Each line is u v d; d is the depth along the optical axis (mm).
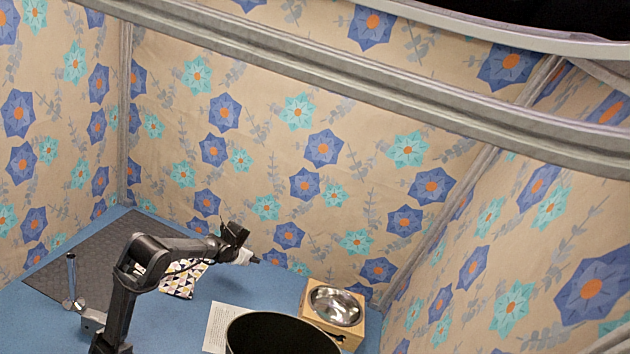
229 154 1375
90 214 1503
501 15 1330
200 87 1282
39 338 1114
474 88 1031
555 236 663
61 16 1012
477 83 1023
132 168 1559
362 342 1358
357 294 1407
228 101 1275
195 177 1477
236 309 1347
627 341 429
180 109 1349
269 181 1378
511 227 819
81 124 1251
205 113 1325
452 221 1182
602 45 632
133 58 1309
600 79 711
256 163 1358
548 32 915
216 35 398
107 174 1504
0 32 876
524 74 984
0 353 1058
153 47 1265
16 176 1084
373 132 1174
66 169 1269
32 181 1149
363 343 1356
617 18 1276
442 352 885
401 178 1219
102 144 1398
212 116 1322
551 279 626
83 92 1202
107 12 418
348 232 1381
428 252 1277
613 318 494
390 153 1190
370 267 1429
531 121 342
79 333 1152
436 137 1124
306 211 1392
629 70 672
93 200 1484
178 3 389
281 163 1326
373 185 1261
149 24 409
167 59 1271
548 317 596
